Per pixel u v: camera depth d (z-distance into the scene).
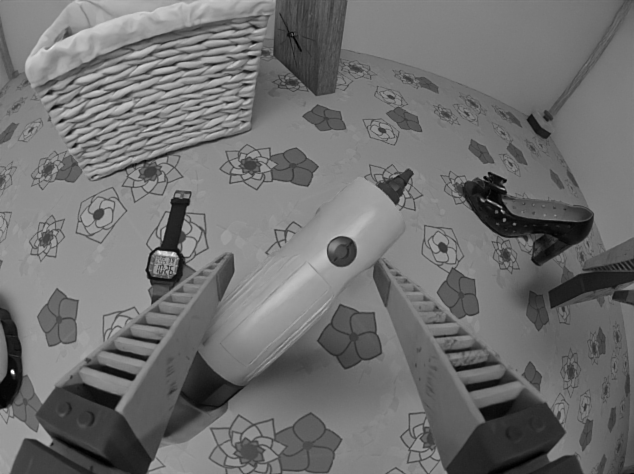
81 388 0.053
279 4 0.413
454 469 0.051
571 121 0.615
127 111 0.252
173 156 0.349
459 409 0.057
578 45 0.425
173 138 0.324
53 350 0.206
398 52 0.592
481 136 0.545
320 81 0.445
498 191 0.378
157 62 0.220
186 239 0.303
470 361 0.074
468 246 0.385
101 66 0.183
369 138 0.440
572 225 0.312
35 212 0.264
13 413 0.146
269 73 0.476
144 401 0.057
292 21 0.412
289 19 0.415
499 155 0.530
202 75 0.267
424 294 0.114
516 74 0.596
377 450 0.241
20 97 0.346
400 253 0.353
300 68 0.463
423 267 0.351
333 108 0.458
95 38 0.150
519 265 0.396
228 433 0.224
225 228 0.319
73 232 0.270
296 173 0.375
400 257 0.350
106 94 0.215
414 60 0.610
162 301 0.097
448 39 0.540
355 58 0.575
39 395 0.175
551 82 0.586
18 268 0.226
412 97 0.542
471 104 0.614
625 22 0.225
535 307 0.366
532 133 0.669
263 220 0.334
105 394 0.056
